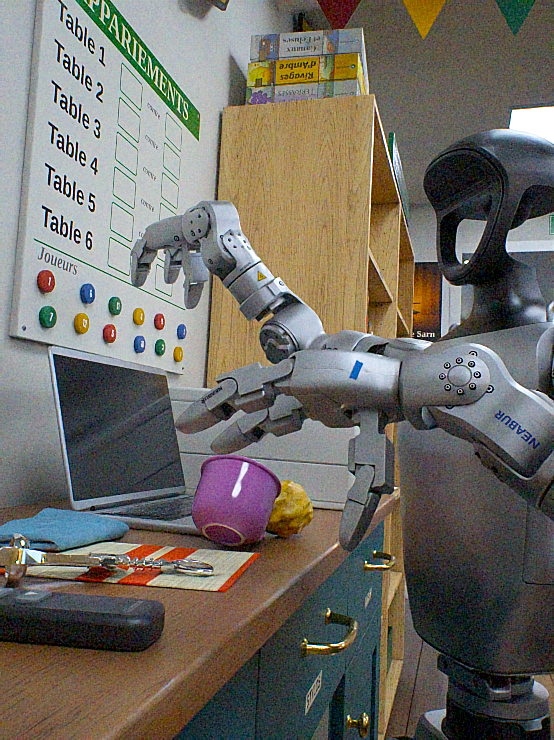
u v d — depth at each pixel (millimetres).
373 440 459
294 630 669
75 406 888
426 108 3244
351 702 1042
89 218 1130
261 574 586
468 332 617
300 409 549
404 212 2487
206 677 375
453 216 675
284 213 1667
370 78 2997
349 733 1027
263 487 698
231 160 1720
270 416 532
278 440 1135
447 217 676
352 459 462
